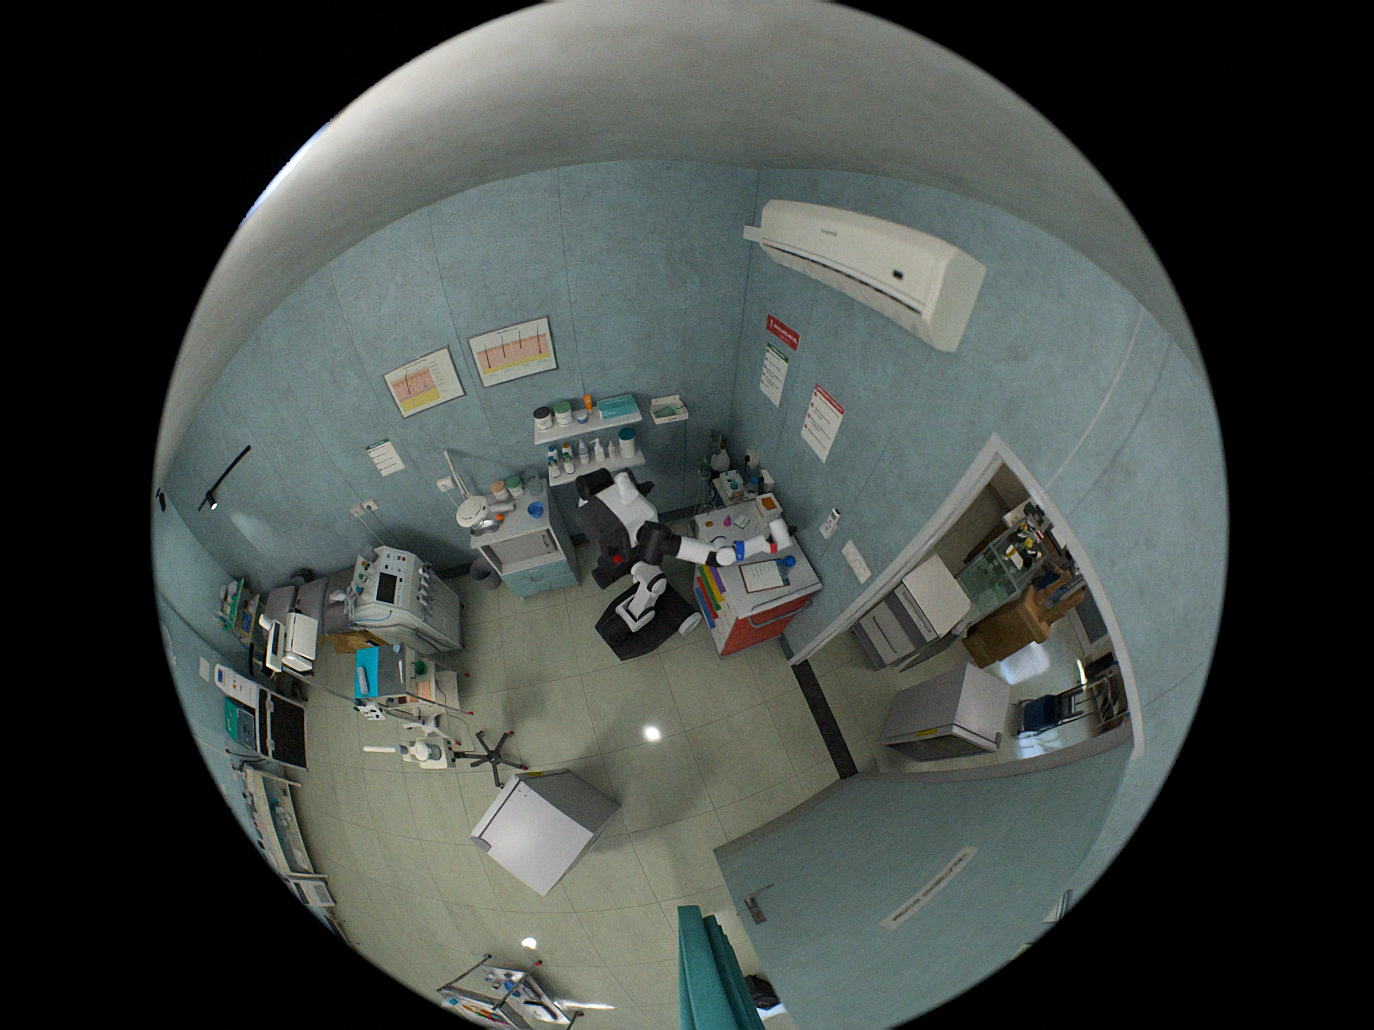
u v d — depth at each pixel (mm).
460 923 703
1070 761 325
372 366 1075
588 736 1941
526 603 2504
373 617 1442
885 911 346
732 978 386
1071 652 2050
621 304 1456
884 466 1088
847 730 1983
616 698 2122
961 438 738
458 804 1452
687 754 1910
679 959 549
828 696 2149
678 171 946
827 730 1994
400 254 751
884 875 525
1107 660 1469
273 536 1230
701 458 2562
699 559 1334
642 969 759
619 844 1484
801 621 2008
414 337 1108
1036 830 220
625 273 1327
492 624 2366
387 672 1310
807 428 1486
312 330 689
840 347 1107
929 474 894
